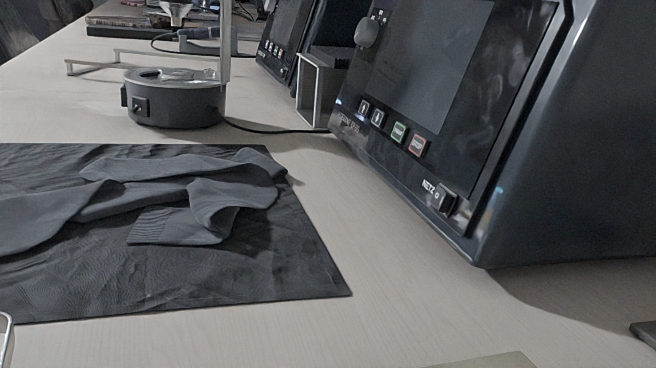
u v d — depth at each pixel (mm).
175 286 343
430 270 395
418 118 477
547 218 372
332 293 351
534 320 345
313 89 854
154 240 392
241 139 671
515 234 369
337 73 855
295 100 923
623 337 337
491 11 415
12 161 524
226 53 684
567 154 356
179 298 331
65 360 273
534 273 405
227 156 598
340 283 364
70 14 2518
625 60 342
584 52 333
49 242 381
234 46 1375
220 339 298
